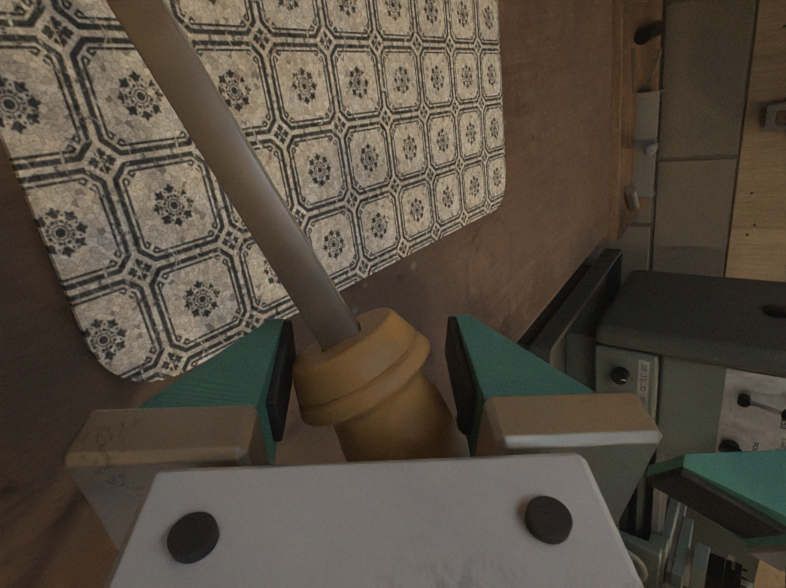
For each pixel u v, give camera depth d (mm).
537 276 522
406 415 106
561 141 531
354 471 69
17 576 164
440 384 382
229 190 101
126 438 79
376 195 285
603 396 89
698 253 1412
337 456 292
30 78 147
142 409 84
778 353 859
